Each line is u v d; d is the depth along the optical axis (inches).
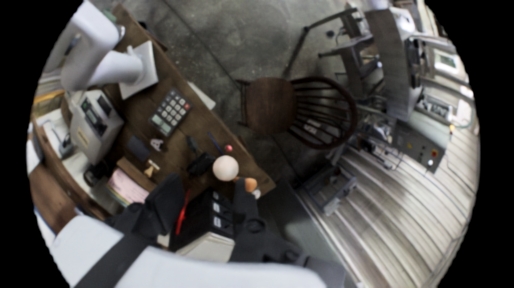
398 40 8.59
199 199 23.67
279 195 62.68
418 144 20.50
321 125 35.90
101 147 10.61
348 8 15.31
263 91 31.06
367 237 35.35
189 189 22.17
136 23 7.79
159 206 2.41
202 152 21.06
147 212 2.16
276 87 31.30
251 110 32.23
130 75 9.80
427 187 22.93
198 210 21.26
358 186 54.02
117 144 15.47
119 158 16.58
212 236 16.08
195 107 17.54
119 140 15.37
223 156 20.75
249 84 31.26
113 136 12.98
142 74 11.93
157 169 19.29
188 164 21.29
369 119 44.84
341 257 36.91
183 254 16.81
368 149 54.08
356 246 36.08
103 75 5.40
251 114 32.87
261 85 30.13
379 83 24.10
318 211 60.16
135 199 16.27
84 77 3.06
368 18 10.85
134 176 17.30
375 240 31.73
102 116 9.84
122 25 6.61
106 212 13.10
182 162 20.82
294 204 54.29
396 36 8.31
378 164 52.46
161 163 19.75
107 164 15.64
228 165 19.48
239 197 2.79
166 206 2.72
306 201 67.98
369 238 34.39
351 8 14.68
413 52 7.44
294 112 35.59
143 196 17.97
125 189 15.24
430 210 16.64
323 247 34.21
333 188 63.46
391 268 17.71
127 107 13.84
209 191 22.97
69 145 8.09
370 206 43.33
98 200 13.11
